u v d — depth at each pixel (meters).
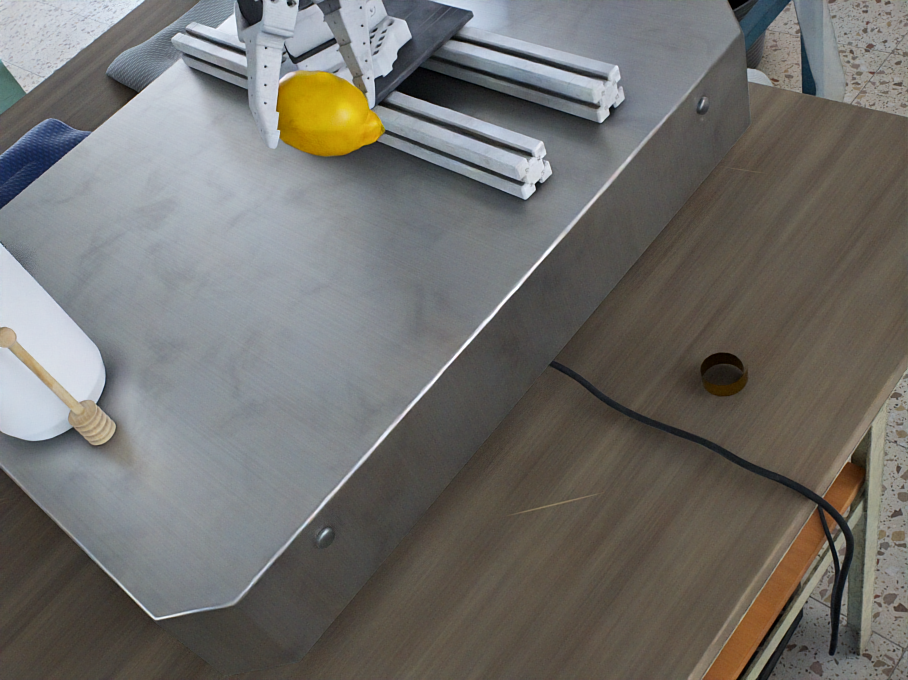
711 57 0.695
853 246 0.699
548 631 0.588
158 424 0.633
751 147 0.793
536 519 0.639
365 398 0.593
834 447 0.607
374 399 0.590
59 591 0.722
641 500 0.624
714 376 0.666
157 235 0.765
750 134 0.803
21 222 0.837
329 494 0.556
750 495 0.604
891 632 1.364
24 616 0.717
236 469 0.588
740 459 0.607
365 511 0.584
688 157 0.713
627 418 0.666
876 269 0.681
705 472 0.623
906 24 2.137
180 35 0.899
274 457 0.585
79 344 0.642
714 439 0.636
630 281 0.743
